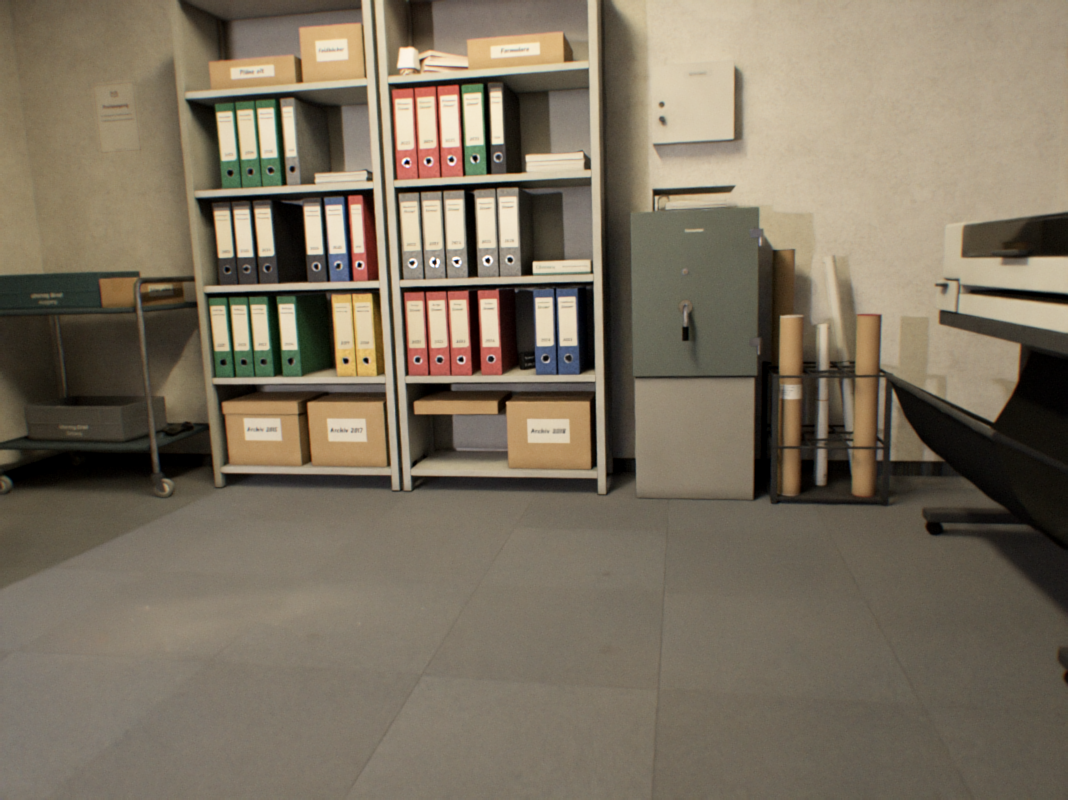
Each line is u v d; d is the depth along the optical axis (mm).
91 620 2075
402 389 3119
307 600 2157
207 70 3258
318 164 3221
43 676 1789
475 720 1558
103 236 3629
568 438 3065
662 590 2146
